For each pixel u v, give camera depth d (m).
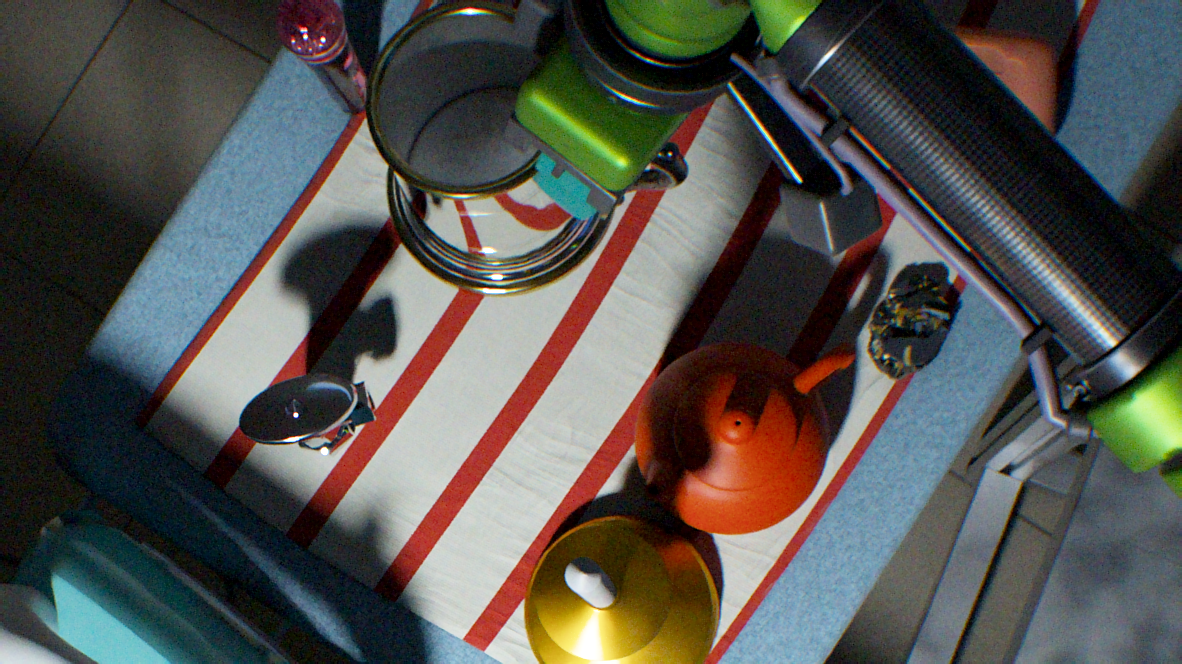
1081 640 0.963
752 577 0.832
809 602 0.828
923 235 0.531
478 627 0.852
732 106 0.839
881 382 0.824
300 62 0.876
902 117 0.510
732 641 0.832
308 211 0.871
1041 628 0.967
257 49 1.791
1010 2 0.818
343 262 0.868
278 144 0.876
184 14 1.805
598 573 0.576
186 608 0.844
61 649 0.762
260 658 0.851
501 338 0.855
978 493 1.528
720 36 0.574
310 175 0.873
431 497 0.858
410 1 0.867
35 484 1.817
